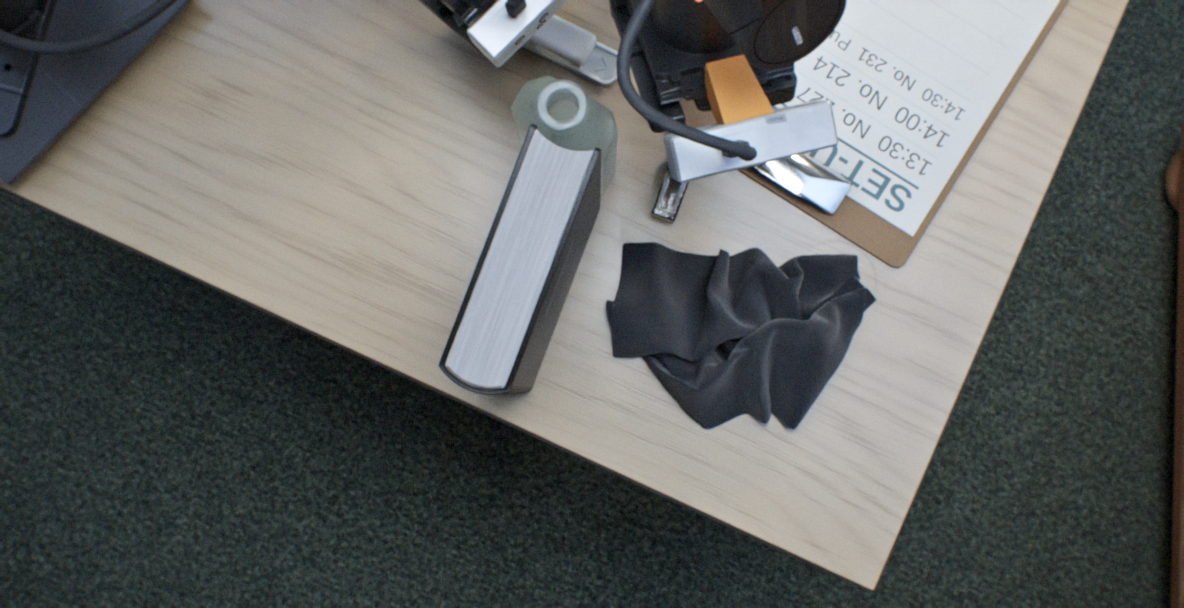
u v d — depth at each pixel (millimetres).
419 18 903
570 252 735
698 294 882
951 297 884
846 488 873
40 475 1630
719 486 873
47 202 892
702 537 1620
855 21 896
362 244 889
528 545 1620
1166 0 1678
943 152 888
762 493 873
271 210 891
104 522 1625
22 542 1623
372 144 895
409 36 902
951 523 1620
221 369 1641
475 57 900
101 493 1628
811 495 872
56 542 1623
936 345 881
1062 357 1638
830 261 873
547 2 709
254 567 1619
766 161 634
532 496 1625
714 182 892
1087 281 1646
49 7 870
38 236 1657
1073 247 1650
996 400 1633
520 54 900
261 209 891
